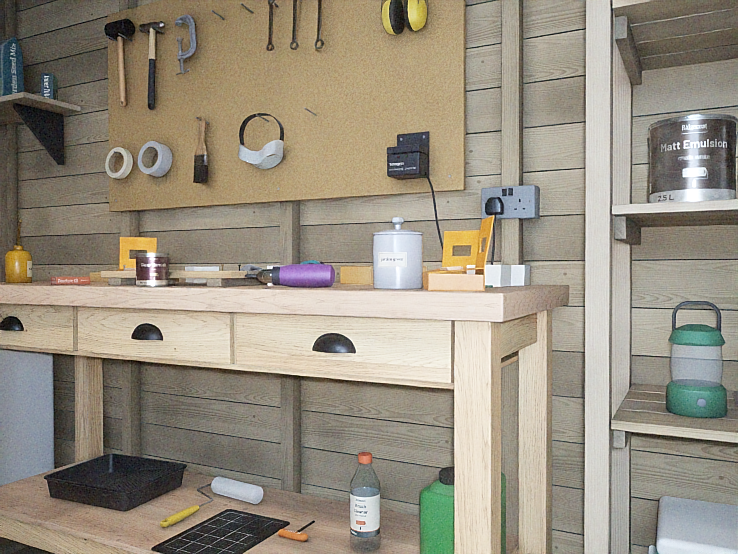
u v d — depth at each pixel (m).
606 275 1.186
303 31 1.989
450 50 1.766
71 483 1.889
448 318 1.140
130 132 2.345
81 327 1.673
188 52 2.156
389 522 1.749
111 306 1.539
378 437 1.963
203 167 2.125
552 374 1.716
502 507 1.498
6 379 2.291
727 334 1.524
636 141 1.611
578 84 1.674
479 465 1.163
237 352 1.433
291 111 2.015
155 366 2.395
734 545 1.177
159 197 2.283
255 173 2.084
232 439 2.229
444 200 1.852
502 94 1.719
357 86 1.904
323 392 2.053
